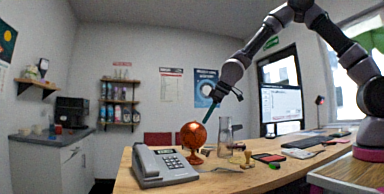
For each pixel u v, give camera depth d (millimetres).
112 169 2197
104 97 2266
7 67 938
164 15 2452
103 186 2014
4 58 893
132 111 2339
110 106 2270
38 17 1293
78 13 2242
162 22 2664
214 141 2655
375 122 251
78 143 1476
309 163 473
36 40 1329
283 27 534
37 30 1318
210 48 2943
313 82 1662
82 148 1631
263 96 1084
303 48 1813
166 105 2569
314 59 1647
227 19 2494
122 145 2302
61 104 1817
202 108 2704
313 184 282
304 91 1795
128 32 2625
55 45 1766
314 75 1649
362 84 315
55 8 1606
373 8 873
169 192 385
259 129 2688
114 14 2371
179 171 481
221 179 461
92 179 1931
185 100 2657
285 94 1148
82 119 2223
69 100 1853
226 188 394
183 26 2793
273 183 401
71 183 1178
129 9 2264
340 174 243
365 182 172
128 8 2237
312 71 1679
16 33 1000
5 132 903
